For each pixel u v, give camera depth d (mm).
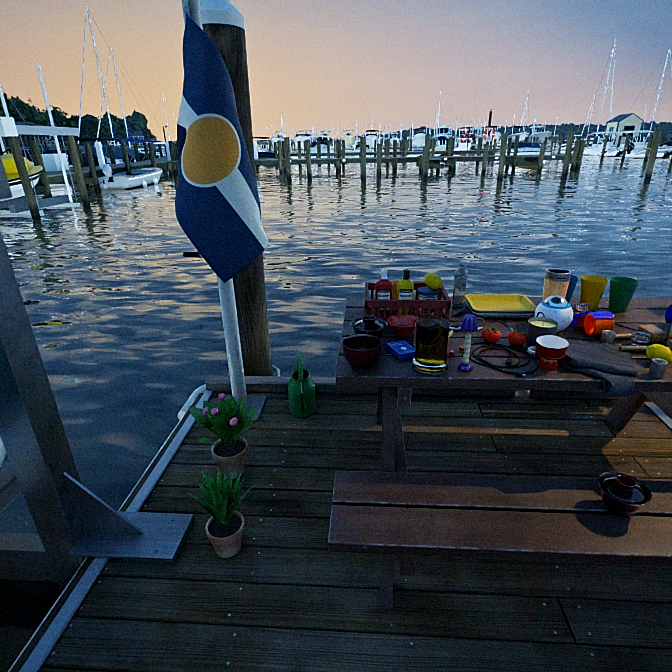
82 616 1372
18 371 1322
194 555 1563
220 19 2017
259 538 1625
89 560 1555
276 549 1580
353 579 1467
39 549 1644
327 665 1226
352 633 1305
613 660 1225
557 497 1208
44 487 1478
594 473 1910
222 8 2012
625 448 2060
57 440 1492
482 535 1096
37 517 1537
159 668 1226
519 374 1232
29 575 1748
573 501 1194
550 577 1461
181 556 1560
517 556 1063
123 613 1373
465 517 1149
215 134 1728
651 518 1136
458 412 2356
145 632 1317
